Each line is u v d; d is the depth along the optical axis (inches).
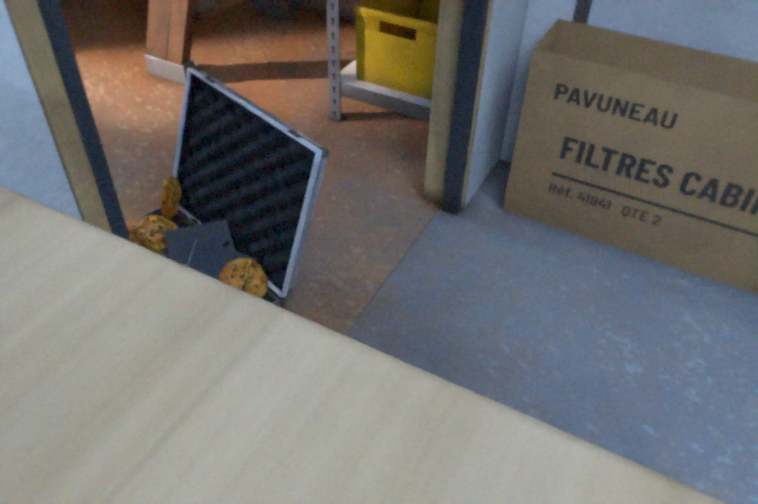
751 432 44.14
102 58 81.92
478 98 53.34
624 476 3.02
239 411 3.24
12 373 3.38
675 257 55.35
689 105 47.51
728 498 40.64
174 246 50.31
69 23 89.22
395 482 2.98
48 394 3.29
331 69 68.40
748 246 51.66
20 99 16.78
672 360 48.52
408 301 52.40
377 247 57.05
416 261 55.84
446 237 58.20
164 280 3.90
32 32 16.45
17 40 16.20
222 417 3.21
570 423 44.38
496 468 3.04
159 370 3.41
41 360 3.45
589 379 47.11
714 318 51.69
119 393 3.31
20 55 16.37
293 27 89.67
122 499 2.90
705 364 48.31
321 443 3.12
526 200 59.24
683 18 51.45
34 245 4.10
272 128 47.37
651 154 51.05
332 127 71.18
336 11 63.96
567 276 54.85
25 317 3.66
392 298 52.60
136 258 4.03
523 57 59.66
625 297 53.19
